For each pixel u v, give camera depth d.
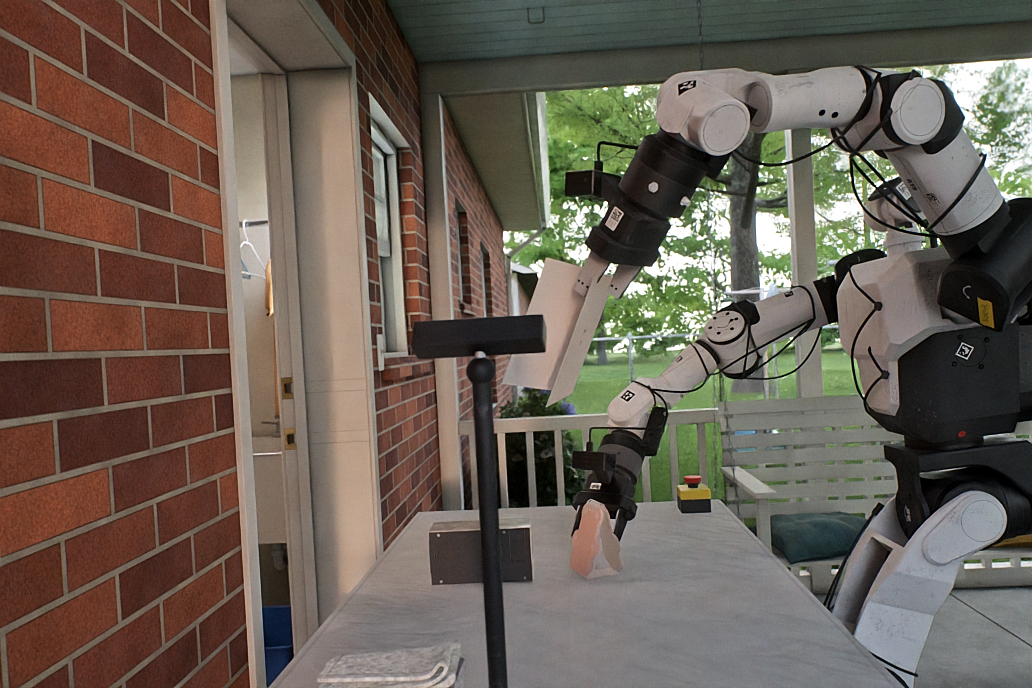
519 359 1.058
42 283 0.870
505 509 1.985
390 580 1.425
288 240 2.301
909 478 1.298
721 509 1.855
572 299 1.070
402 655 0.959
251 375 3.473
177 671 1.121
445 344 0.727
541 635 1.118
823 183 13.282
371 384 2.327
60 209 0.909
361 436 2.314
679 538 1.611
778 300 1.553
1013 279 1.044
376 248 2.544
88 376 0.946
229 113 1.382
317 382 2.316
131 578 1.016
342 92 2.296
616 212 0.975
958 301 1.116
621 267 1.065
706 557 1.464
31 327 0.848
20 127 0.847
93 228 0.973
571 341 1.004
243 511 1.364
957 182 1.007
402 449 2.789
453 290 4.451
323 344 2.313
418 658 0.947
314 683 0.997
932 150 0.983
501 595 0.739
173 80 1.204
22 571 0.814
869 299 1.246
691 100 0.910
